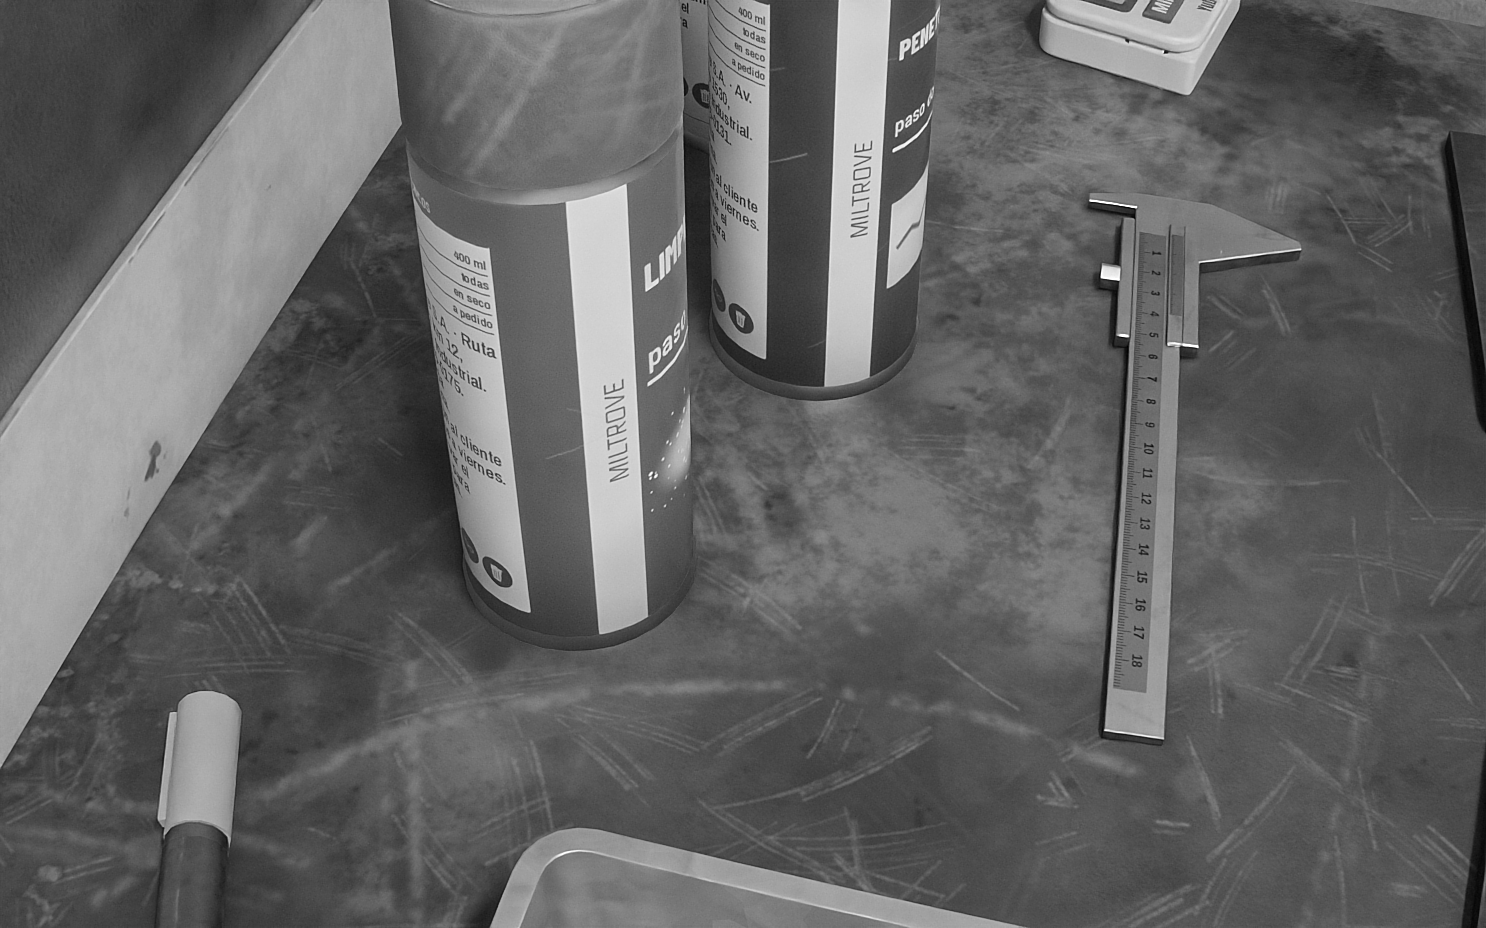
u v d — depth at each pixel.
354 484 0.577
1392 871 0.480
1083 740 0.511
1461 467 0.579
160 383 0.558
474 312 0.455
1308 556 0.555
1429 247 0.651
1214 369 0.609
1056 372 0.608
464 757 0.509
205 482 0.578
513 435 0.479
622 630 0.533
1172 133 0.694
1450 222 0.661
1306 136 0.694
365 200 0.670
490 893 0.480
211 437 0.591
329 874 0.484
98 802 0.498
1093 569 0.552
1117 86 0.714
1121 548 0.552
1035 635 0.536
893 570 0.553
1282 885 0.478
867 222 0.555
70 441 0.513
